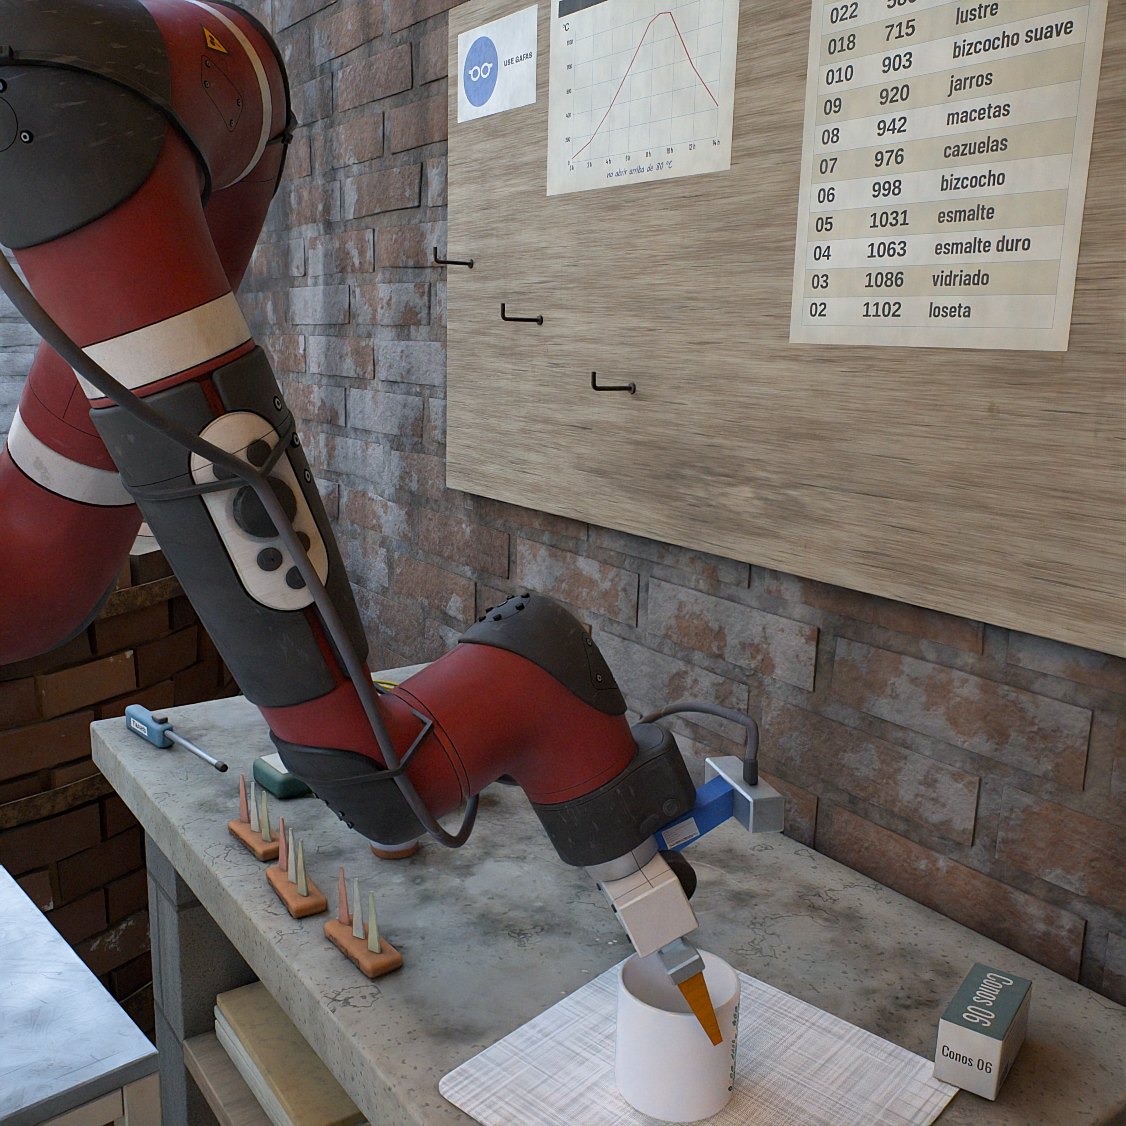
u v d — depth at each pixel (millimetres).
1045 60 876
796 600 1181
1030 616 934
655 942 716
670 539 1300
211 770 1351
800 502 1130
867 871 1137
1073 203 868
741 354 1177
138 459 540
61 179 486
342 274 2004
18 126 478
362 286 1940
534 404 1501
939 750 1053
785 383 1131
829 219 1064
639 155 1277
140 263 508
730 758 814
